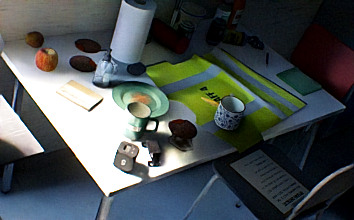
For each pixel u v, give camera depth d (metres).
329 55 2.494
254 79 2.052
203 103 1.807
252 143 1.706
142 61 1.917
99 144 1.482
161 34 2.002
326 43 2.507
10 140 1.396
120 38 1.823
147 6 1.776
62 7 1.831
